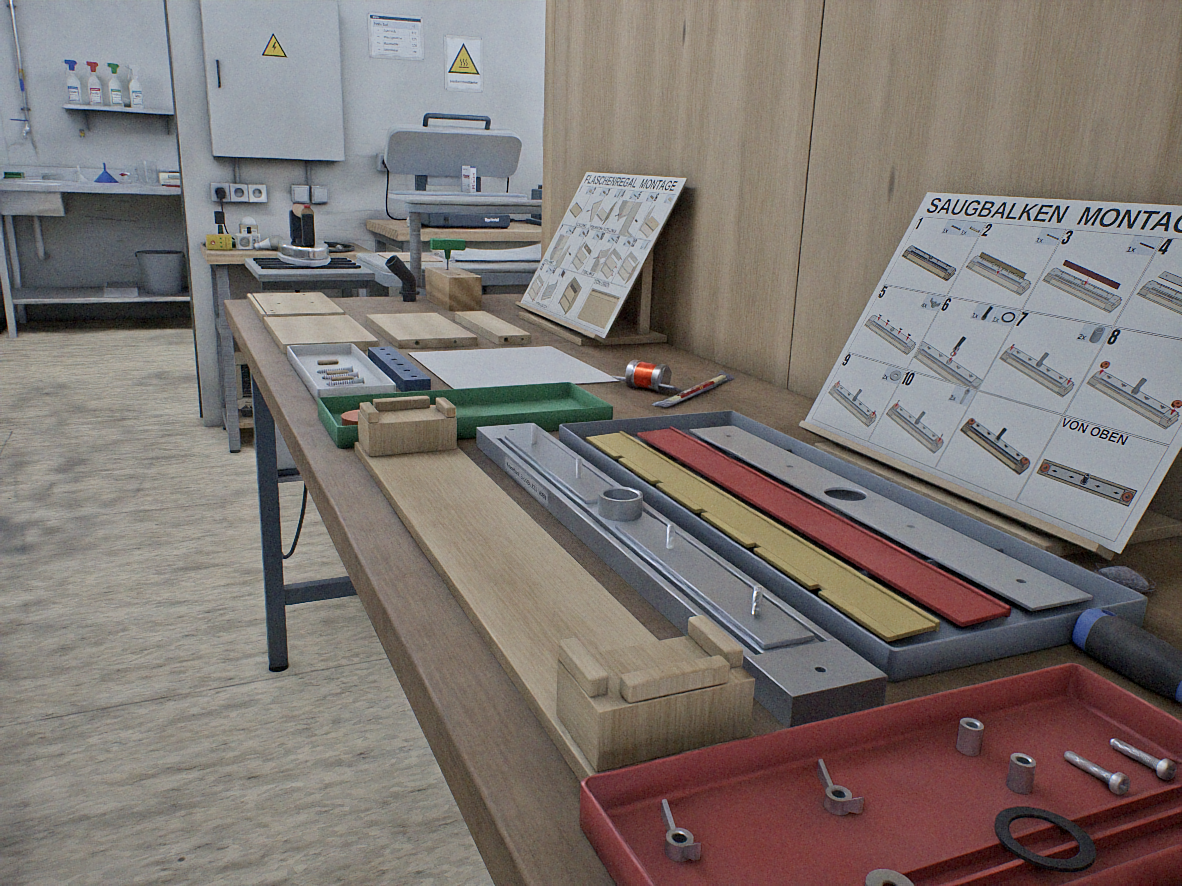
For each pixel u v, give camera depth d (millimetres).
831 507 914
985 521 875
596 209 1879
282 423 1207
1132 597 706
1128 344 845
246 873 1625
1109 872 418
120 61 6259
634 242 1691
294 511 3242
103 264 6523
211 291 4044
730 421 1183
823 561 755
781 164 1411
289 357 1460
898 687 608
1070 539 803
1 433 3985
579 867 444
